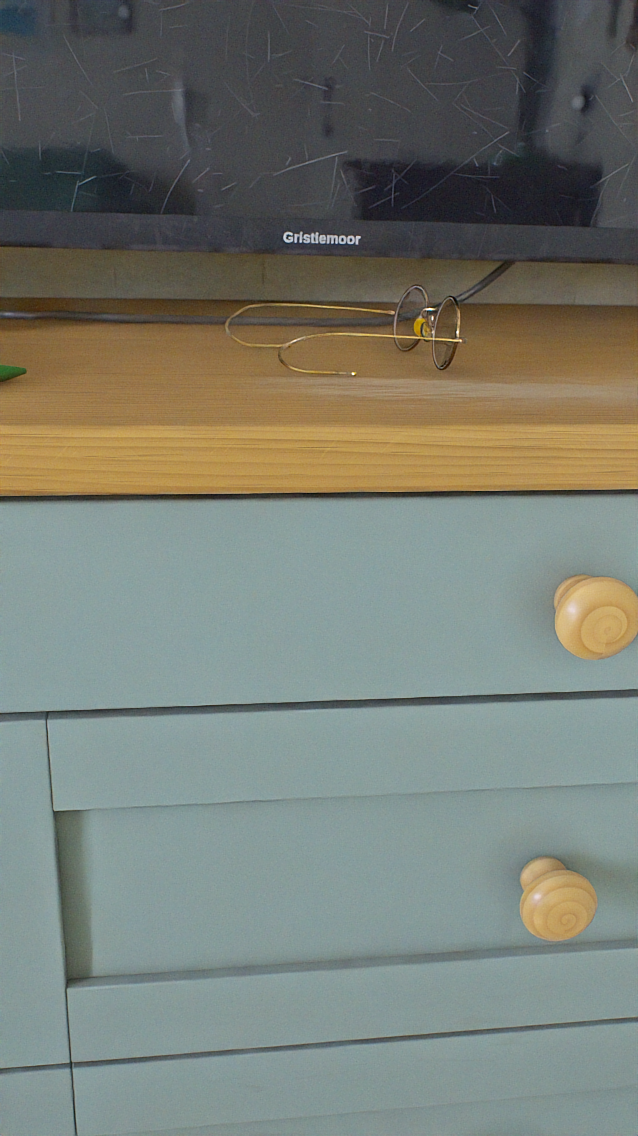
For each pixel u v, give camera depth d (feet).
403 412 1.496
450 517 1.516
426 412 1.501
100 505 1.441
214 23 1.938
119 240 2.078
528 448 1.444
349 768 1.649
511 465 1.450
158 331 2.178
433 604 1.563
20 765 1.570
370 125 2.003
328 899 1.767
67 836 1.656
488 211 2.061
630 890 1.846
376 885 1.770
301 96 1.984
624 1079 1.979
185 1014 1.784
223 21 1.937
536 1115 2.019
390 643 1.577
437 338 1.705
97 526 1.451
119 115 1.993
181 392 1.586
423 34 1.947
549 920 1.665
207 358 1.881
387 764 1.655
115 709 1.587
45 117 1.994
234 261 2.735
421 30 1.945
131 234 2.074
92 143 2.011
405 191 2.046
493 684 1.627
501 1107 1.999
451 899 1.802
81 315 2.293
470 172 2.034
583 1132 2.053
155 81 1.973
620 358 2.014
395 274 2.802
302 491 1.431
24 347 1.938
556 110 1.995
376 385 1.684
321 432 1.402
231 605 1.521
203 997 1.776
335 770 1.646
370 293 2.811
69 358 1.841
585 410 1.545
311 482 1.421
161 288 2.736
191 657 1.542
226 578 1.504
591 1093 2.017
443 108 1.993
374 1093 1.907
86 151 2.016
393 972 1.810
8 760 1.564
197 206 2.053
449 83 1.977
